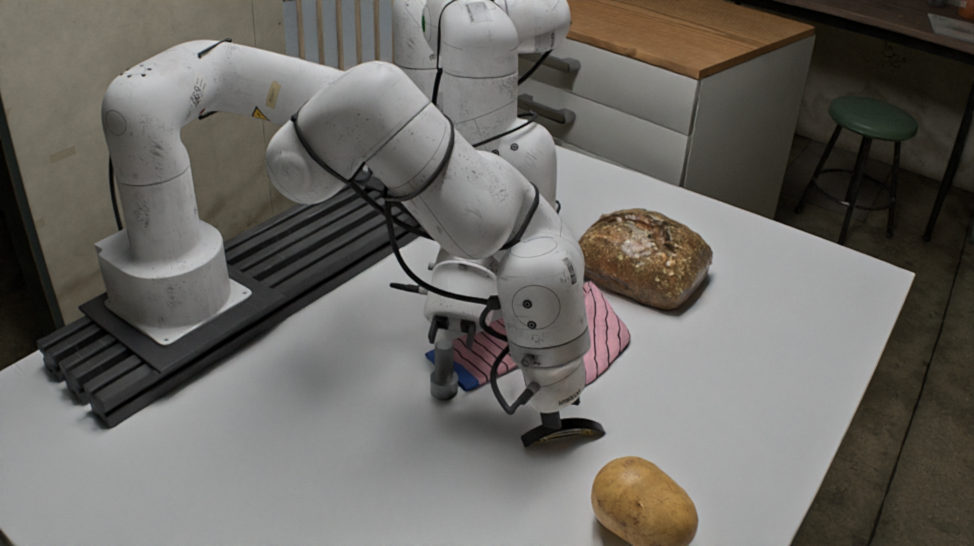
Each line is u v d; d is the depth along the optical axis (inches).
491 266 34.03
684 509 25.83
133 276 31.83
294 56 102.79
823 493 64.83
